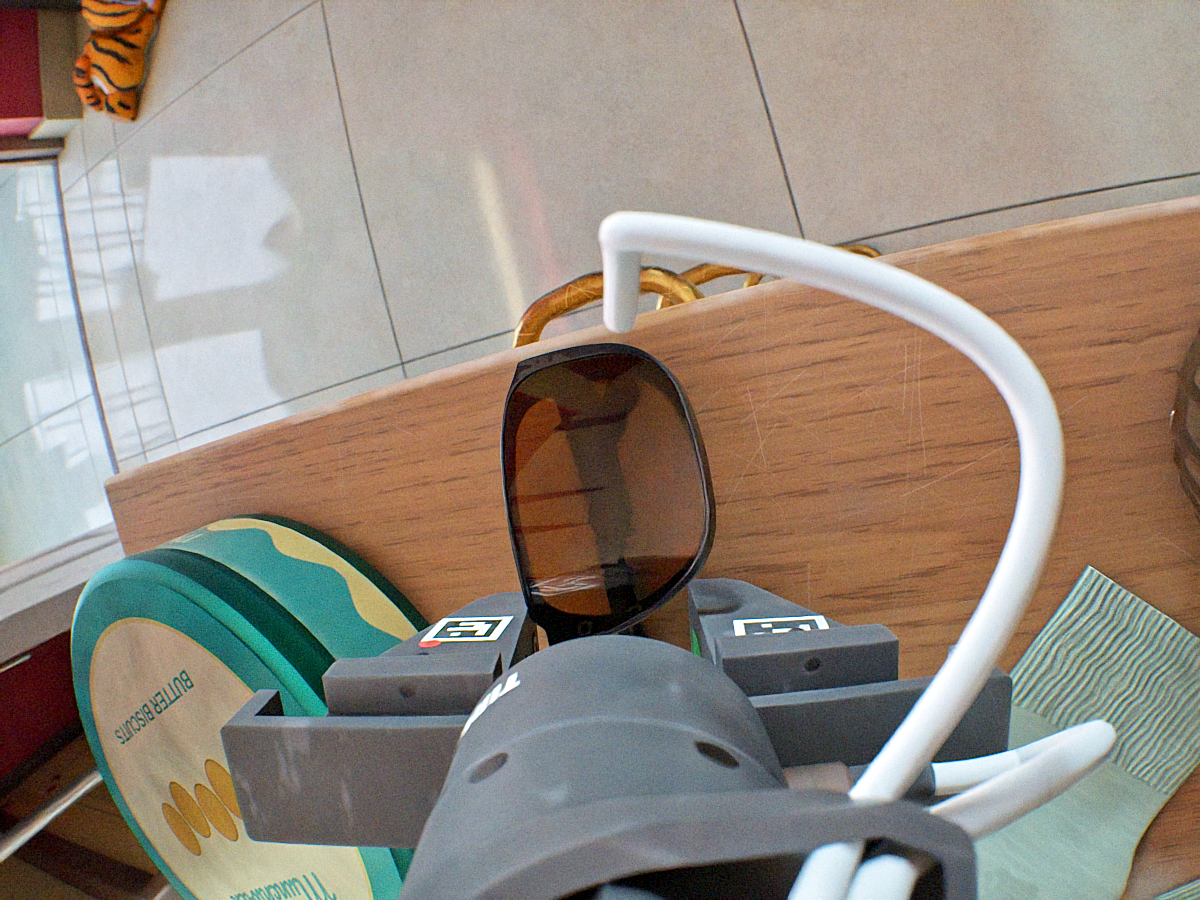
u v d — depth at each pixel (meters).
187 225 1.359
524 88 1.076
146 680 0.271
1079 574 0.213
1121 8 0.793
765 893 0.078
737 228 0.086
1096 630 0.212
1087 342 0.199
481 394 0.264
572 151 1.076
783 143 0.982
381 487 0.288
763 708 0.154
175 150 1.333
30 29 1.277
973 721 0.157
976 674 0.078
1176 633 0.204
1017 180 0.896
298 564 0.277
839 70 0.935
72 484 1.696
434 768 0.152
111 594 0.266
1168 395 0.194
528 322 0.358
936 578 0.228
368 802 0.152
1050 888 0.223
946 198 0.932
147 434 1.530
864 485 0.229
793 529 0.239
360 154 1.191
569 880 0.065
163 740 0.278
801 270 0.085
